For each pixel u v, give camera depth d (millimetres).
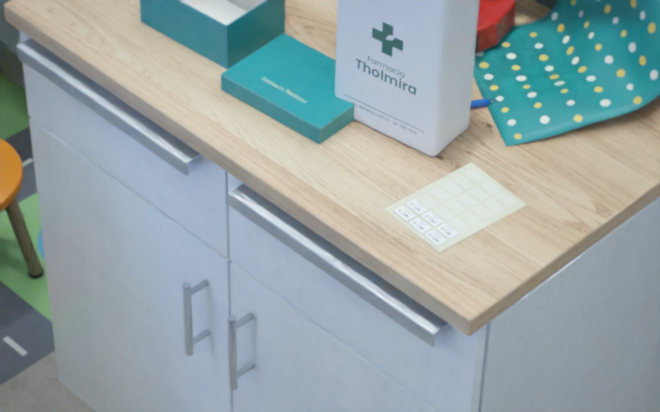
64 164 2830
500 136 2479
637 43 2492
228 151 2447
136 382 3005
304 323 2537
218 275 2647
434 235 2327
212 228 2597
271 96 2492
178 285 2748
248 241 2543
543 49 2620
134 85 2551
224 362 2756
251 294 2605
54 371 3381
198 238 2646
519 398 2428
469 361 2294
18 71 4012
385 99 2438
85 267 2943
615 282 2468
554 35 2631
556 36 2627
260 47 2617
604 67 2530
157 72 2574
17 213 3452
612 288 2470
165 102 2524
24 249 3509
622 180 2415
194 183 2575
